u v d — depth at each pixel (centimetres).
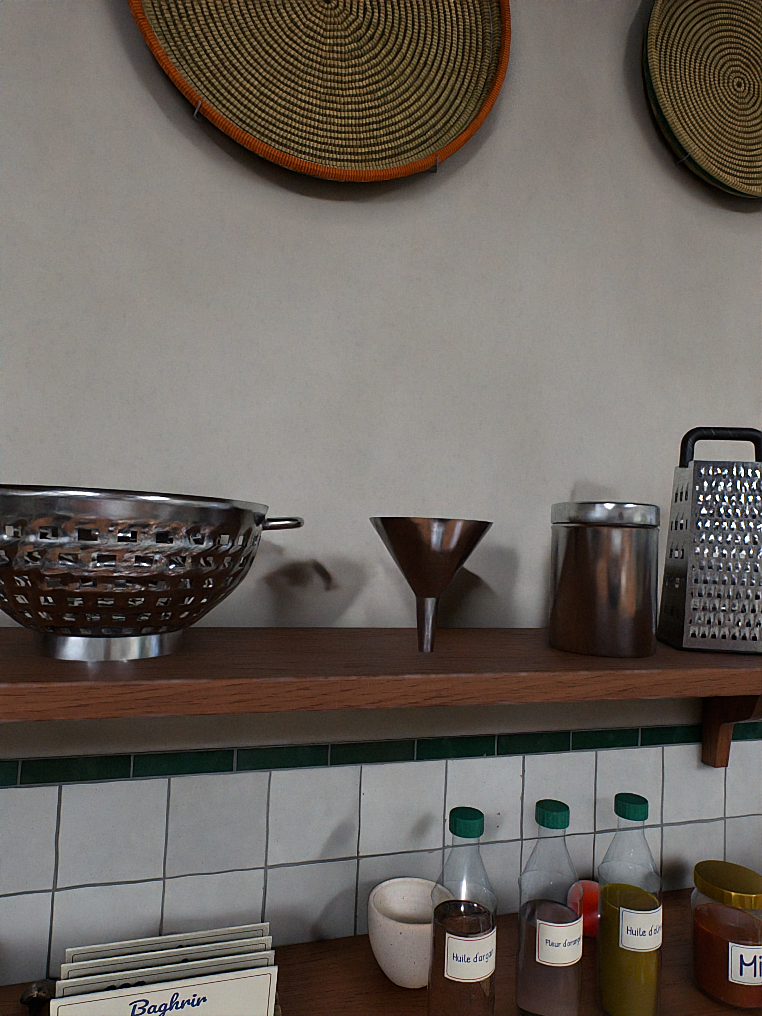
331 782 68.3
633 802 58.9
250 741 66.3
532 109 79.2
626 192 82.9
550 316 78.8
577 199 80.7
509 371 76.9
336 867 68.1
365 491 71.0
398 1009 57.5
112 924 61.6
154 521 41.9
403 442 72.6
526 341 77.7
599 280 81.2
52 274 62.6
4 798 59.3
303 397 69.4
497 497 75.8
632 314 82.4
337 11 71.1
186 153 66.8
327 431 70.0
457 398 74.7
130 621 44.7
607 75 82.7
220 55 67.0
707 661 56.2
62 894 60.4
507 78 78.4
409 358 73.2
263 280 68.6
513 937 68.9
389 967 59.4
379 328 72.2
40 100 62.8
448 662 50.5
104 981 44.4
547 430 78.1
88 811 61.4
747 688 53.8
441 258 74.8
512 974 62.9
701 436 66.2
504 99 78.1
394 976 59.6
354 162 71.2
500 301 76.9
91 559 40.8
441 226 75.0
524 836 74.7
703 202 86.5
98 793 61.7
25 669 41.6
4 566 41.0
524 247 78.1
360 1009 57.3
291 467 68.7
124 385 64.1
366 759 69.6
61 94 63.4
